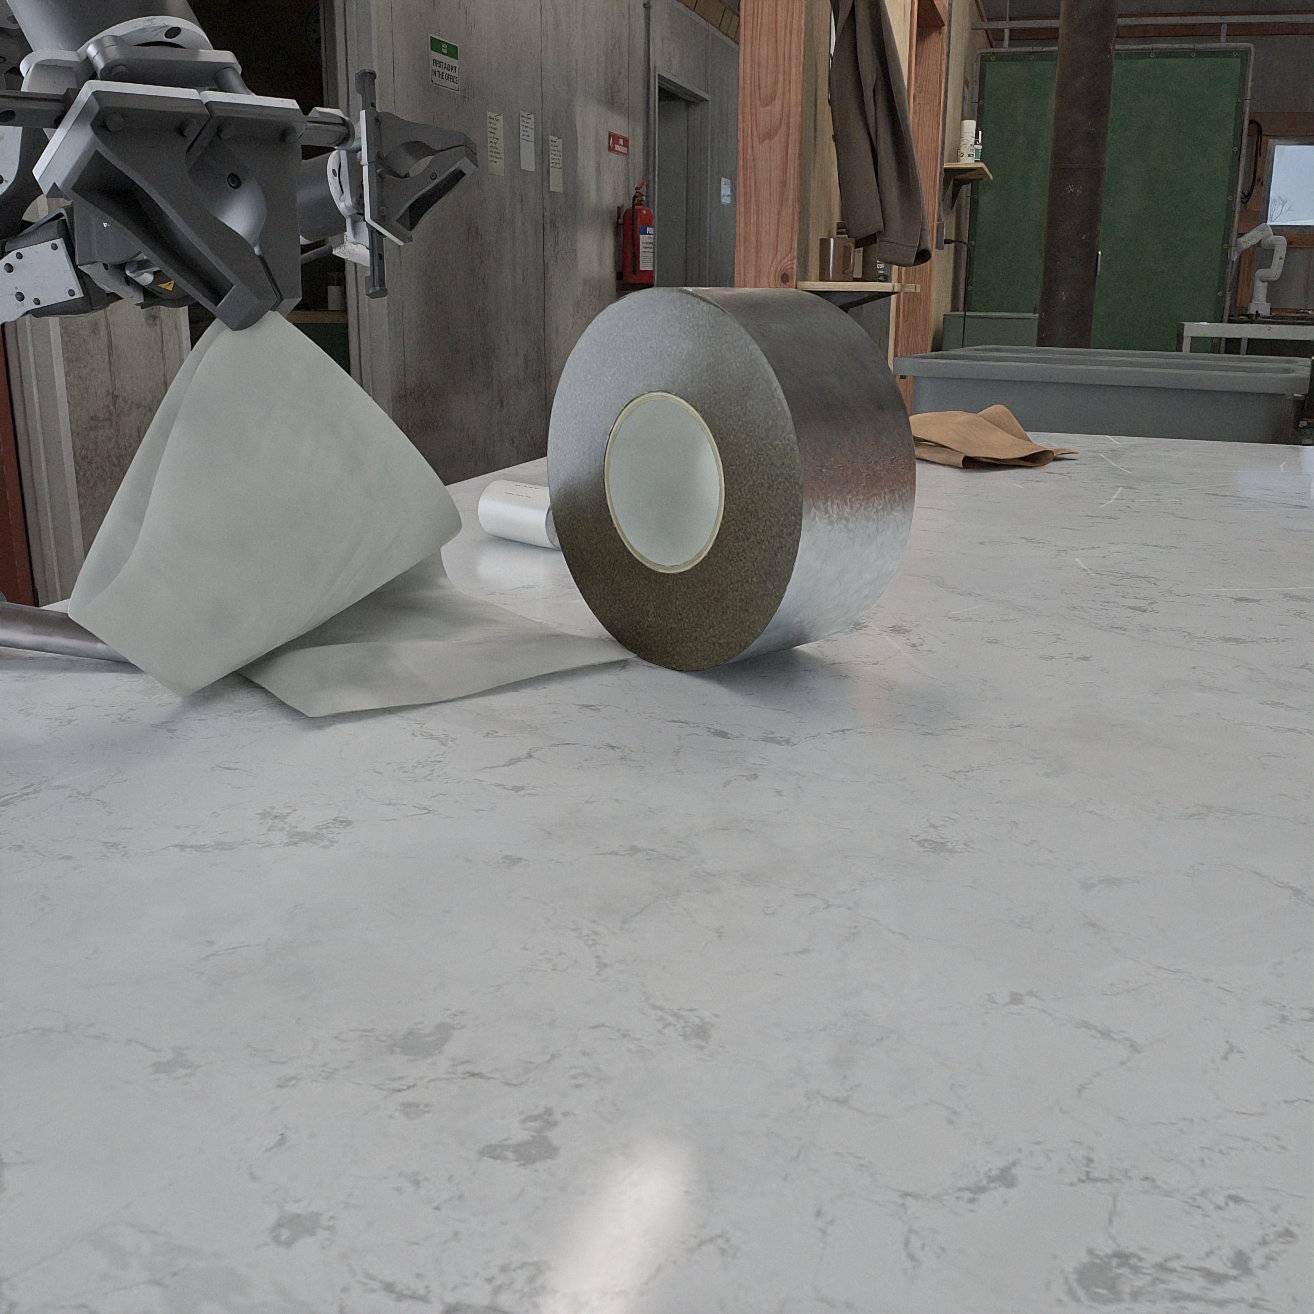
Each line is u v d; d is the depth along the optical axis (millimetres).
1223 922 294
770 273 2809
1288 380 1463
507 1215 199
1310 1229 196
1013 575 656
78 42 414
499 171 4759
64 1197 200
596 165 5707
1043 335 3628
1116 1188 206
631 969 273
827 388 434
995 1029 251
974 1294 183
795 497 424
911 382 5593
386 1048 243
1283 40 7869
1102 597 611
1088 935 288
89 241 930
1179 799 367
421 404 4359
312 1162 210
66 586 2867
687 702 450
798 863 324
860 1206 202
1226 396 1512
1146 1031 250
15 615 485
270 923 290
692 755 399
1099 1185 206
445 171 886
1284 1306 180
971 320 5681
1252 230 7711
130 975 267
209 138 436
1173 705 451
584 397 497
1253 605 599
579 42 5383
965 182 6126
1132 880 316
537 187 5112
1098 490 945
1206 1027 252
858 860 326
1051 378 1581
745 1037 248
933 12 4913
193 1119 221
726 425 442
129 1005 256
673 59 6611
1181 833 343
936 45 5200
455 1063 239
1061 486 962
